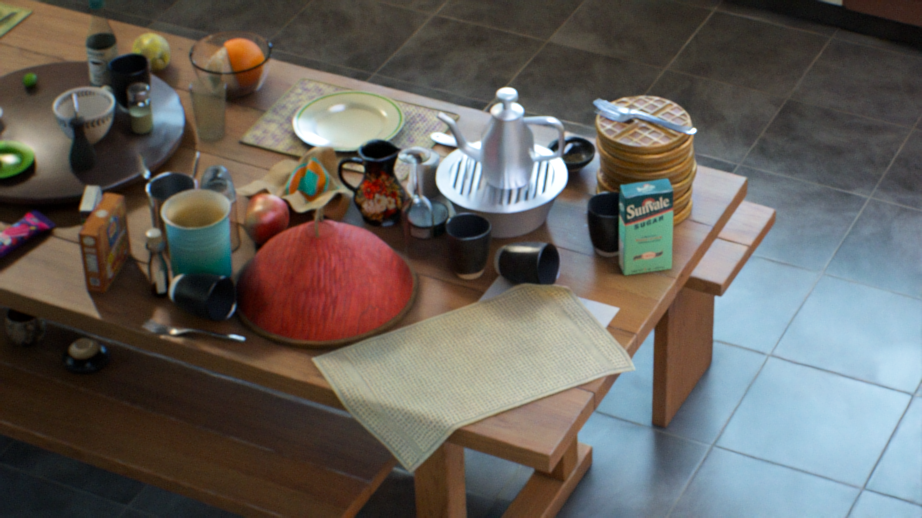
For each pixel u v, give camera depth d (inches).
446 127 187.00
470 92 246.60
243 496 170.43
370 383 161.75
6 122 183.41
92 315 166.89
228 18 257.39
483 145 173.81
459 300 169.62
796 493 198.70
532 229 176.50
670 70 251.16
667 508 196.74
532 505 193.57
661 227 170.79
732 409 207.16
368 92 189.55
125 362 182.14
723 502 197.54
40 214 175.24
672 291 172.31
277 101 189.37
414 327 166.82
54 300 168.13
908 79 251.25
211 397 179.15
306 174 178.89
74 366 180.55
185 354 165.07
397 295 167.76
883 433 205.19
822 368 212.05
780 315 218.02
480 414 159.52
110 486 196.43
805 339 215.30
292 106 188.95
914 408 208.00
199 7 259.15
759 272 223.17
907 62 253.99
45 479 196.79
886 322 217.67
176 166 182.06
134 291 169.27
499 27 257.21
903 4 251.38
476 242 169.08
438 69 250.03
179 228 165.64
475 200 179.26
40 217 175.03
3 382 179.68
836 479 200.25
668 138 173.92
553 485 195.60
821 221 230.05
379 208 174.92
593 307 169.40
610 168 174.98
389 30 256.12
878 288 221.75
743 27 258.69
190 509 194.58
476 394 161.15
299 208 176.36
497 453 158.45
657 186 169.47
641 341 168.53
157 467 172.58
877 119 244.83
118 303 168.09
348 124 186.97
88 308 167.51
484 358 164.27
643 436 203.92
